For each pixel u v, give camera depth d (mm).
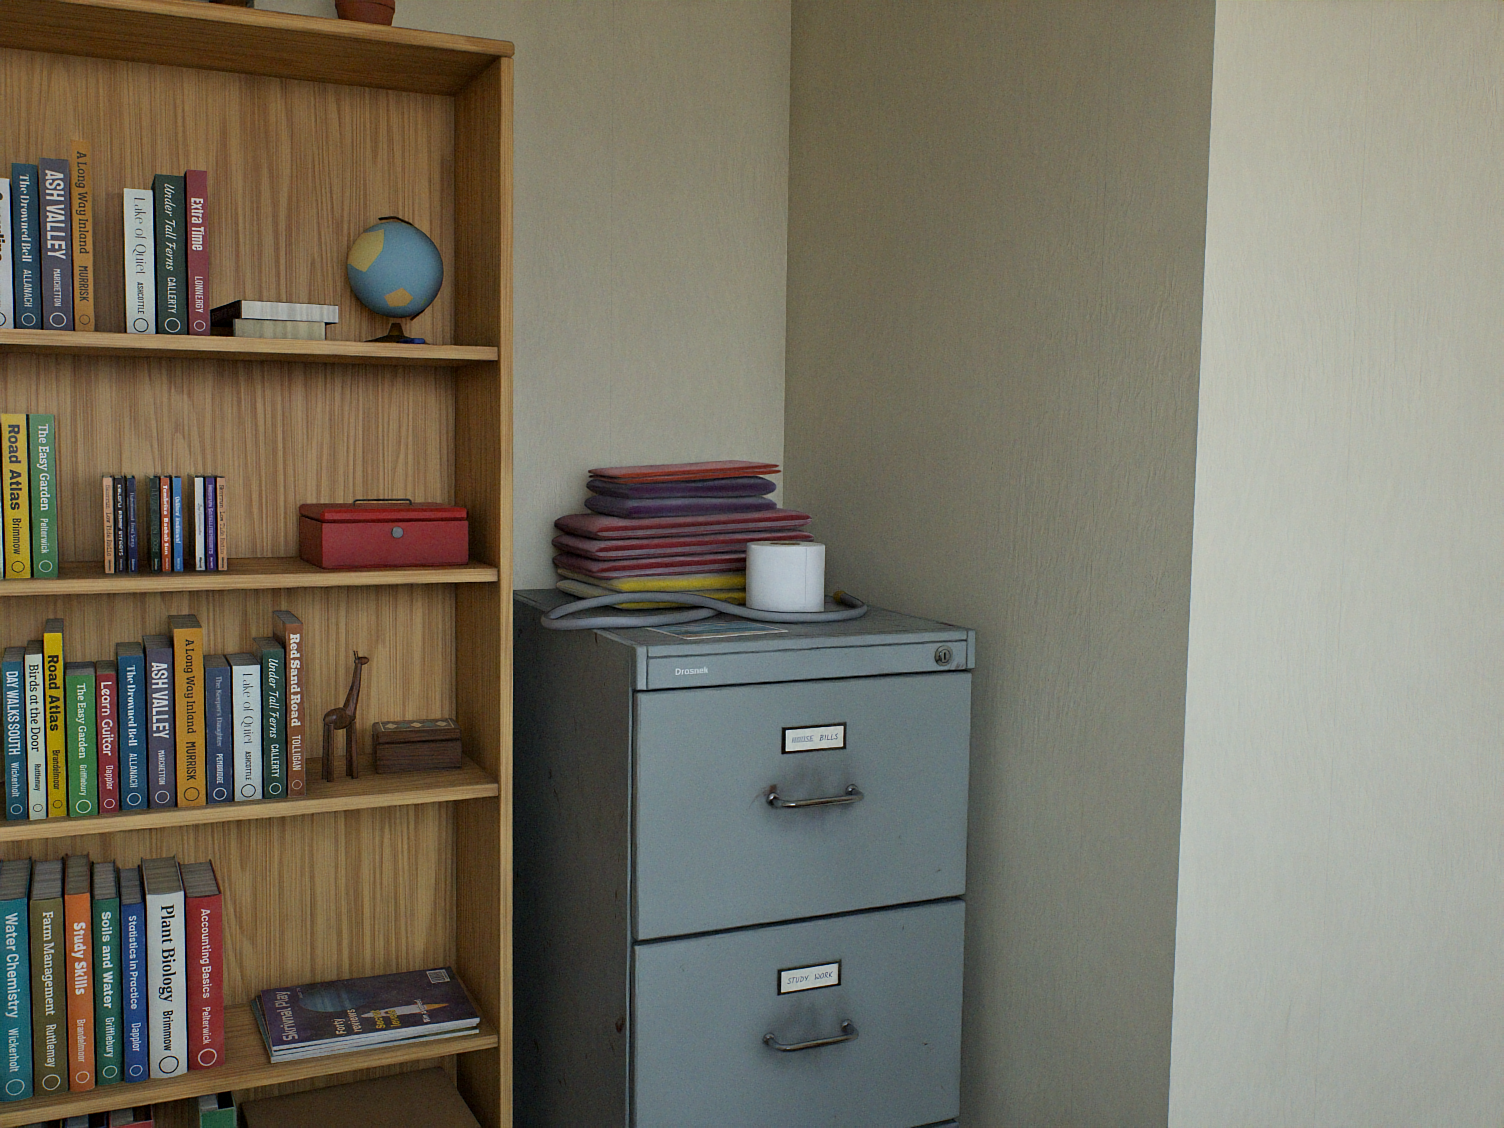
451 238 2161
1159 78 1578
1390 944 1726
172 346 1782
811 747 1785
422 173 2135
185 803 1856
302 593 2116
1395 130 1616
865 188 2172
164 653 1835
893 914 1859
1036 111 1781
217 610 2070
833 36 2252
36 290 1744
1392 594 1676
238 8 1762
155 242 1818
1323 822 1663
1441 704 1726
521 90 2211
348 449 2126
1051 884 1790
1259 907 1633
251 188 2039
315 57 1926
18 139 1915
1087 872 1725
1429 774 1728
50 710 1788
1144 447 1614
